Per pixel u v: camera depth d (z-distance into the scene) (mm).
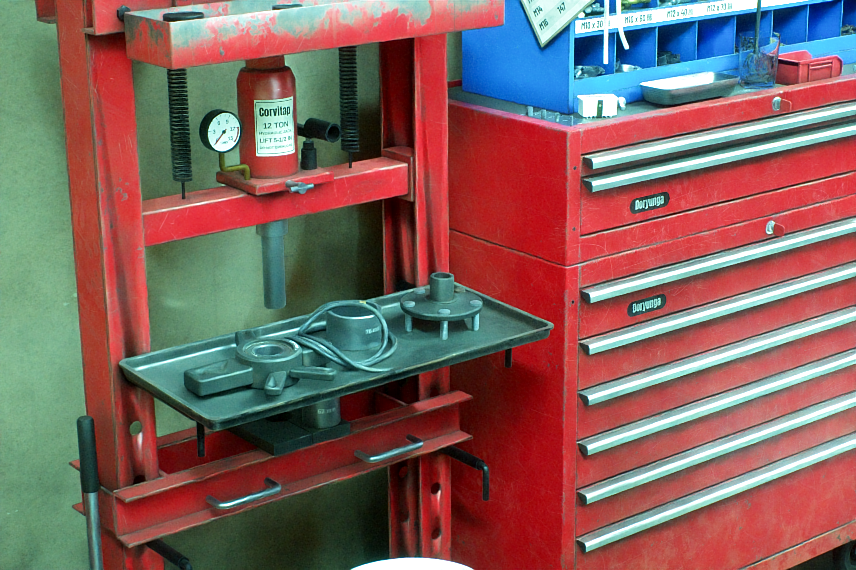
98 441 2666
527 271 2978
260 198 2693
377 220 3416
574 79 3035
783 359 3330
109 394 2601
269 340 2587
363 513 3573
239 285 3243
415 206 2881
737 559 3386
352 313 2743
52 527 3108
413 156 2860
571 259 2897
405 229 2997
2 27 2826
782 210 3223
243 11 2512
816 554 3552
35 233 2951
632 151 2904
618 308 3002
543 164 2889
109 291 2545
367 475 3555
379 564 3025
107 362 2585
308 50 2446
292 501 3446
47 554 3115
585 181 2868
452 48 3434
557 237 2897
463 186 3075
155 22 2324
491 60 3147
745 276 3200
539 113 2995
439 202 2908
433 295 2754
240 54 2377
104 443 2650
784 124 3132
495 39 3126
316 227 3325
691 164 2999
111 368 2579
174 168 2634
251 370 2506
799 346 3353
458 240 3118
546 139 2870
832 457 3508
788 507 3452
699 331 3153
